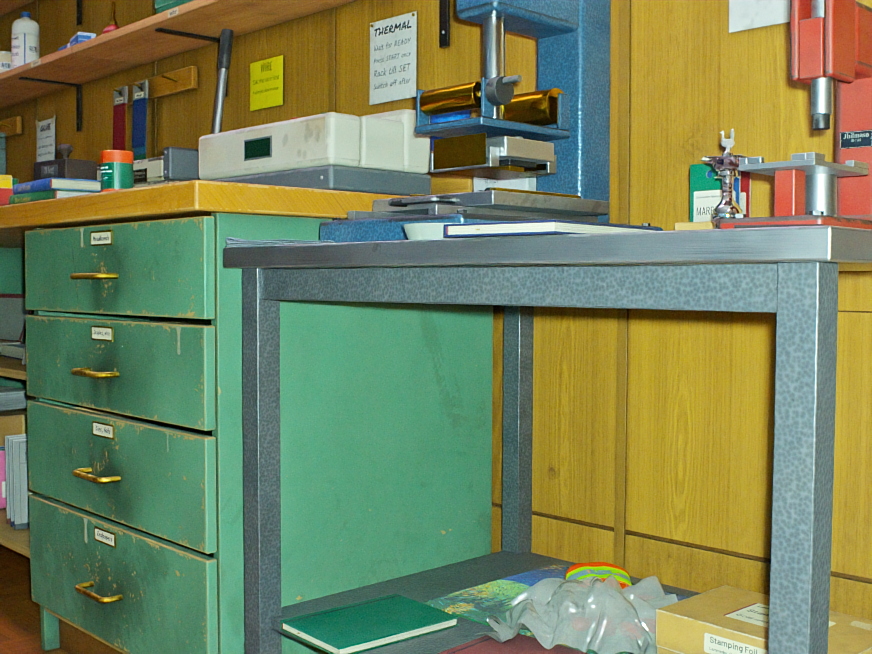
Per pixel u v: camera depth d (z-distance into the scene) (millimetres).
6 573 2661
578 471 1930
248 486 1532
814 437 905
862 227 1094
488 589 1680
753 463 1674
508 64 2027
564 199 1526
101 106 3239
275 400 1529
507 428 1924
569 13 1645
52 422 1989
